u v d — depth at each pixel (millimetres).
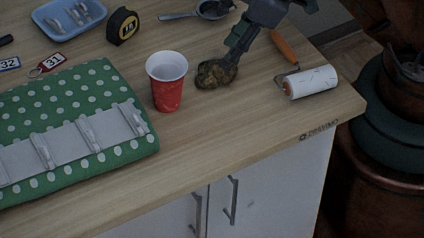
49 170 1616
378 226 2145
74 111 1708
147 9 1970
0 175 1591
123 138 1665
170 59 1741
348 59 2946
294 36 1930
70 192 1636
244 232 2012
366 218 2145
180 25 1940
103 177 1662
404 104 1960
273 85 1832
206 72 1818
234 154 1709
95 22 1898
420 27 1643
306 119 1774
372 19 1724
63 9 1954
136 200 1630
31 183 1597
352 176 2089
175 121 1759
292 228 2127
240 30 1779
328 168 2195
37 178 1604
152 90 1738
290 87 1779
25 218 1595
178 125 1752
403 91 1936
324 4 2844
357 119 2067
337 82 1844
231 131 1747
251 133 1745
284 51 1865
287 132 1750
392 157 2025
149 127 1692
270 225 2057
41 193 1604
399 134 1968
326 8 2864
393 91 1964
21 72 1831
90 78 1766
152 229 1796
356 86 2065
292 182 1975
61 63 1850
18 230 1577
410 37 1700
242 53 1725
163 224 1806
